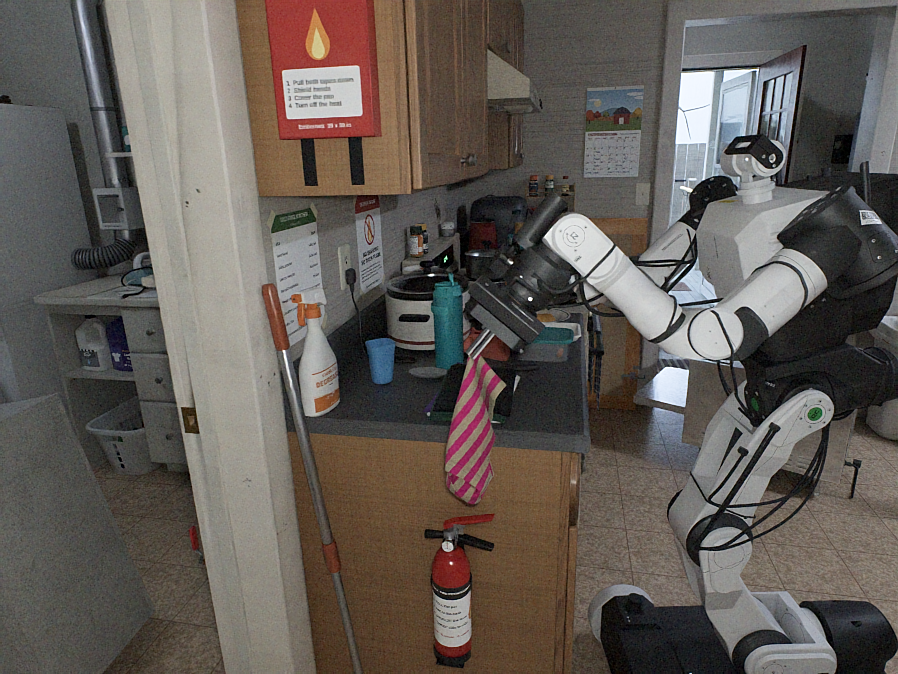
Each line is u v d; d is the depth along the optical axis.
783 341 1.093
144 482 2.732
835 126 4.398
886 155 2.793
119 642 1.696
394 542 1.278
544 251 0.898
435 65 1.113
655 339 0.905
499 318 0.873
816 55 4.291
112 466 2.801
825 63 4.294
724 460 1.320
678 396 2.855
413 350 1.627
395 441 1.201
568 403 1.255
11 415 1.512
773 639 1.341
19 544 1.467
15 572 1.444
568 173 3.130
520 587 1.245
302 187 1.080
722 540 1.228
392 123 1.012
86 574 1.634
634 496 2.509
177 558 2.199
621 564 2.099
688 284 6.400
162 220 1.023
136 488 2.683
